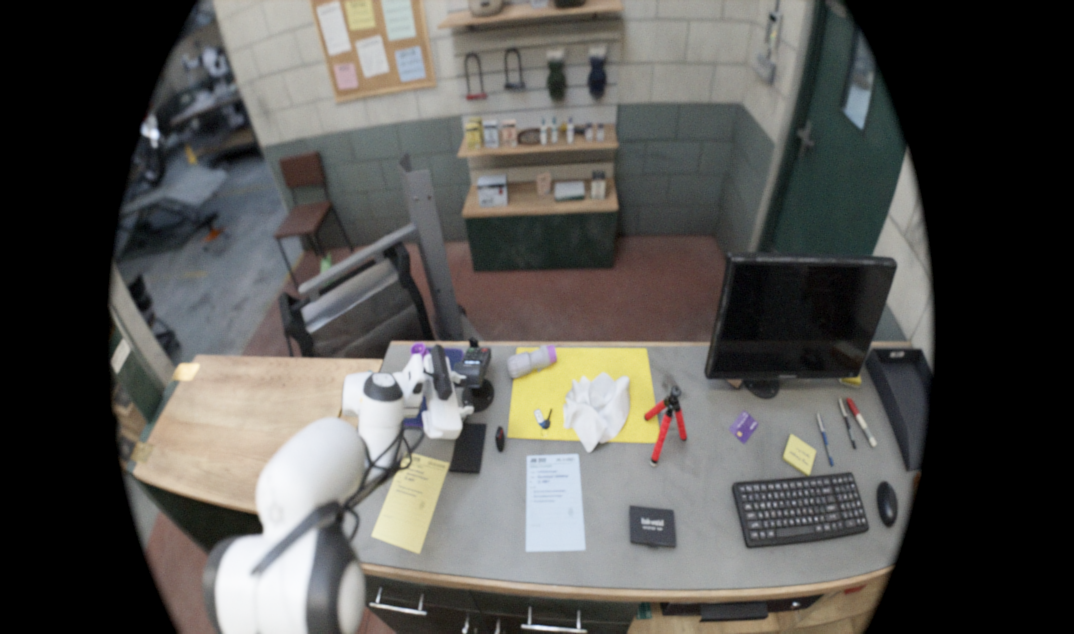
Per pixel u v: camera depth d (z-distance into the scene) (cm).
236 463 110.4
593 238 284.6
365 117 284.8
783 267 80.9
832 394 103.8
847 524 79.5
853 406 98.4
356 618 41.8
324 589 38.8
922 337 104.0
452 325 221.0
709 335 246.6
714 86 246.7
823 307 84.0
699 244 306.5
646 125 268.8
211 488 105.3
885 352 104.2
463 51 250.5
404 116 282.3
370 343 184.8
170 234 421.1
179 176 395.3
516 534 91.3
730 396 108.2
